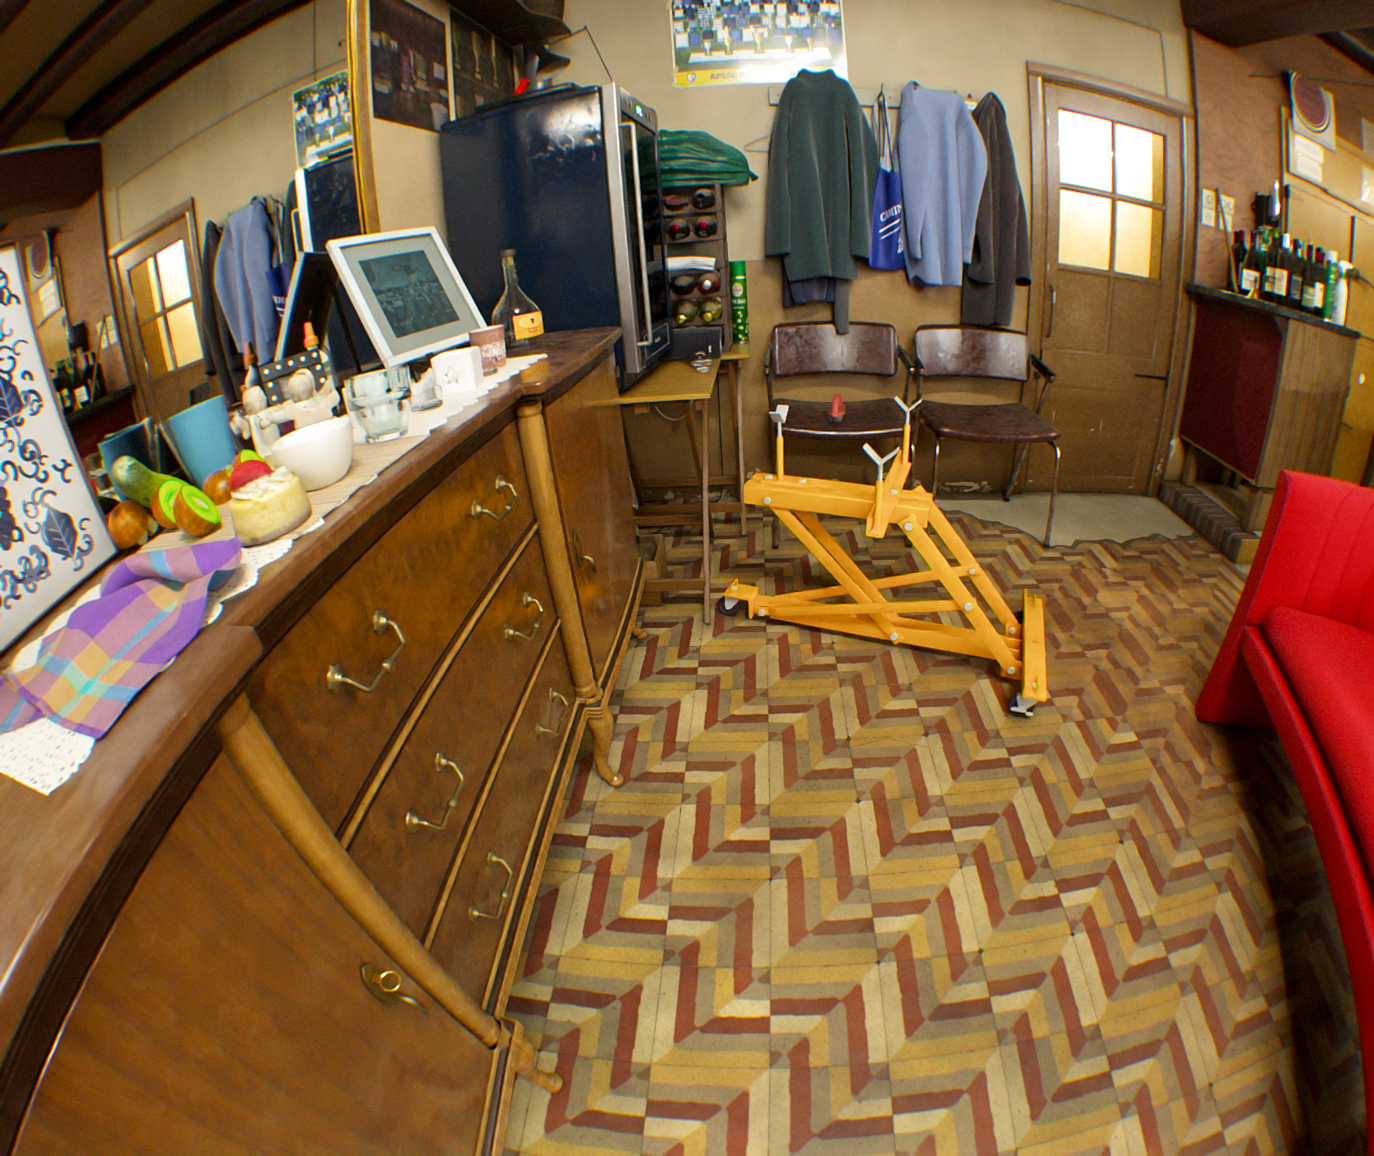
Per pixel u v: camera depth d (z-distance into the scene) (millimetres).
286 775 361
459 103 1374
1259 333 1701
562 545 1059
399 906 526
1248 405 1859
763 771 1396
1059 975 856
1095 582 1991
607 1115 723
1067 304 2237
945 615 1891
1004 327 2316
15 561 320
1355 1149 283
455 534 728
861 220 1996
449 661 693
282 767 359
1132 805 1158
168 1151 133
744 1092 759
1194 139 1695
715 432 2651
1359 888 513
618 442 1472
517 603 930
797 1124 702
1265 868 905
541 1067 793
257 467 417
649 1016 889
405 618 606
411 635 617
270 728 385
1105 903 963
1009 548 2246
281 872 333
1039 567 2108
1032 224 2054
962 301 2246
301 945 331
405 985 455
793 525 1667
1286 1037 568
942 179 1939
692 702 1623
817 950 989
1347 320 1887
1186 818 1087
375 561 552
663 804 1326
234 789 304
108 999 150
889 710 1541
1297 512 964
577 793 1360
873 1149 647
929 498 1528
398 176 1162
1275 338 1610
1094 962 859
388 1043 397
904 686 1617
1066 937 921
